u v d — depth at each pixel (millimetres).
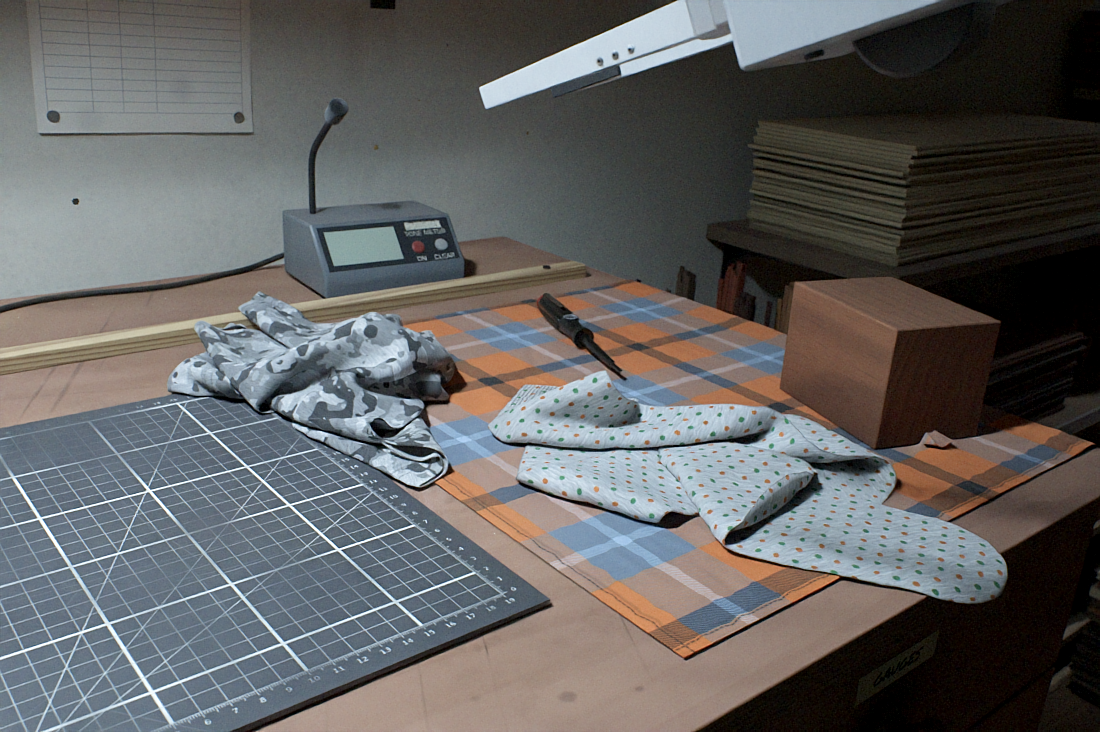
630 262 1213
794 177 1199
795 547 475
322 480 517
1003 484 562
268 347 663
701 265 1298
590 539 480
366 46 911
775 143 1204
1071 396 1610
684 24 323
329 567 441
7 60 736
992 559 483
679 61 1162
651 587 444
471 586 433
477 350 720
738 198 1303
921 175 1091
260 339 674
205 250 874
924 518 514
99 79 777
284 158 894
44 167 774
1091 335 1652
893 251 1111
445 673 383
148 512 476
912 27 300
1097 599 1736
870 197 1118
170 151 830
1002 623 567
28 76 748
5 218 767
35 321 730
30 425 558
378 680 377
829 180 1154
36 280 795
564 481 512
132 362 665
